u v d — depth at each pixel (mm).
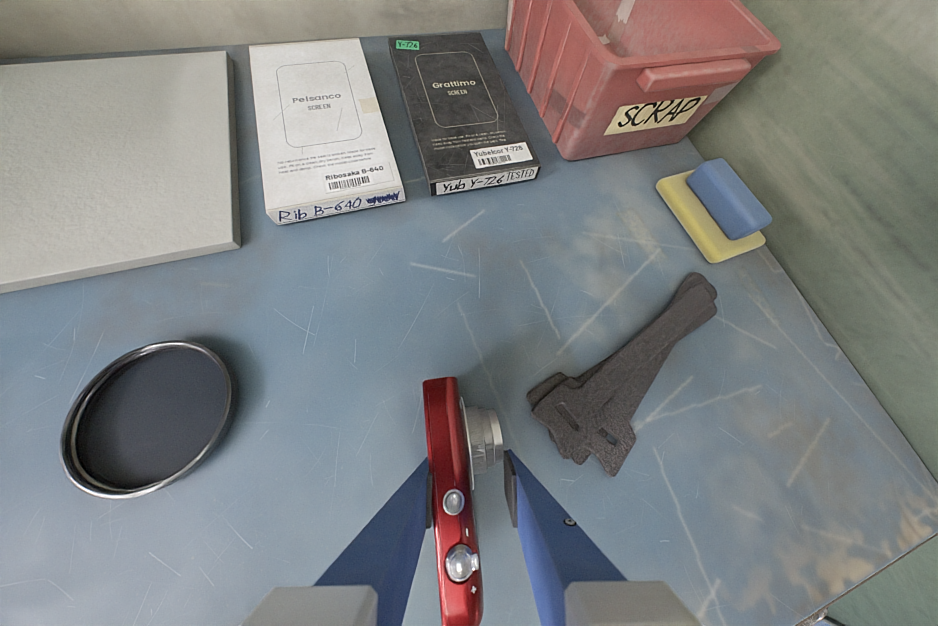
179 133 230
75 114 226
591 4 319
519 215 248
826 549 180
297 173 217
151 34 266
